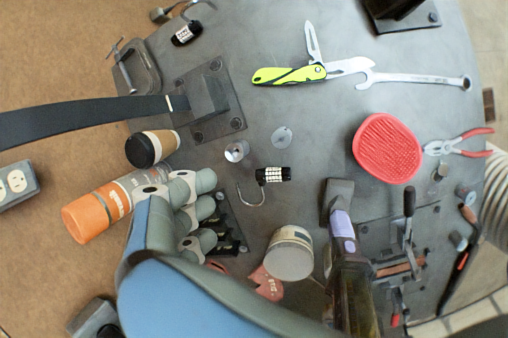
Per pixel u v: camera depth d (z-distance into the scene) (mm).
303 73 276
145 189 124
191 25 273
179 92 274
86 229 209
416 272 236
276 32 278
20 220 175
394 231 321
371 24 233
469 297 1131
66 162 284
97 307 229
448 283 330
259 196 382
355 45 253
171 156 405
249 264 450
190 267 52
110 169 385
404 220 309
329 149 320
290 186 359
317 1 242
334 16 245
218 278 50
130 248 69
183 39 298
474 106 213
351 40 252
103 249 317
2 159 159
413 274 244
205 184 176
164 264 53
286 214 380
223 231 398
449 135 248
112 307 246
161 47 331
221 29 295
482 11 479
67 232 255
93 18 347
